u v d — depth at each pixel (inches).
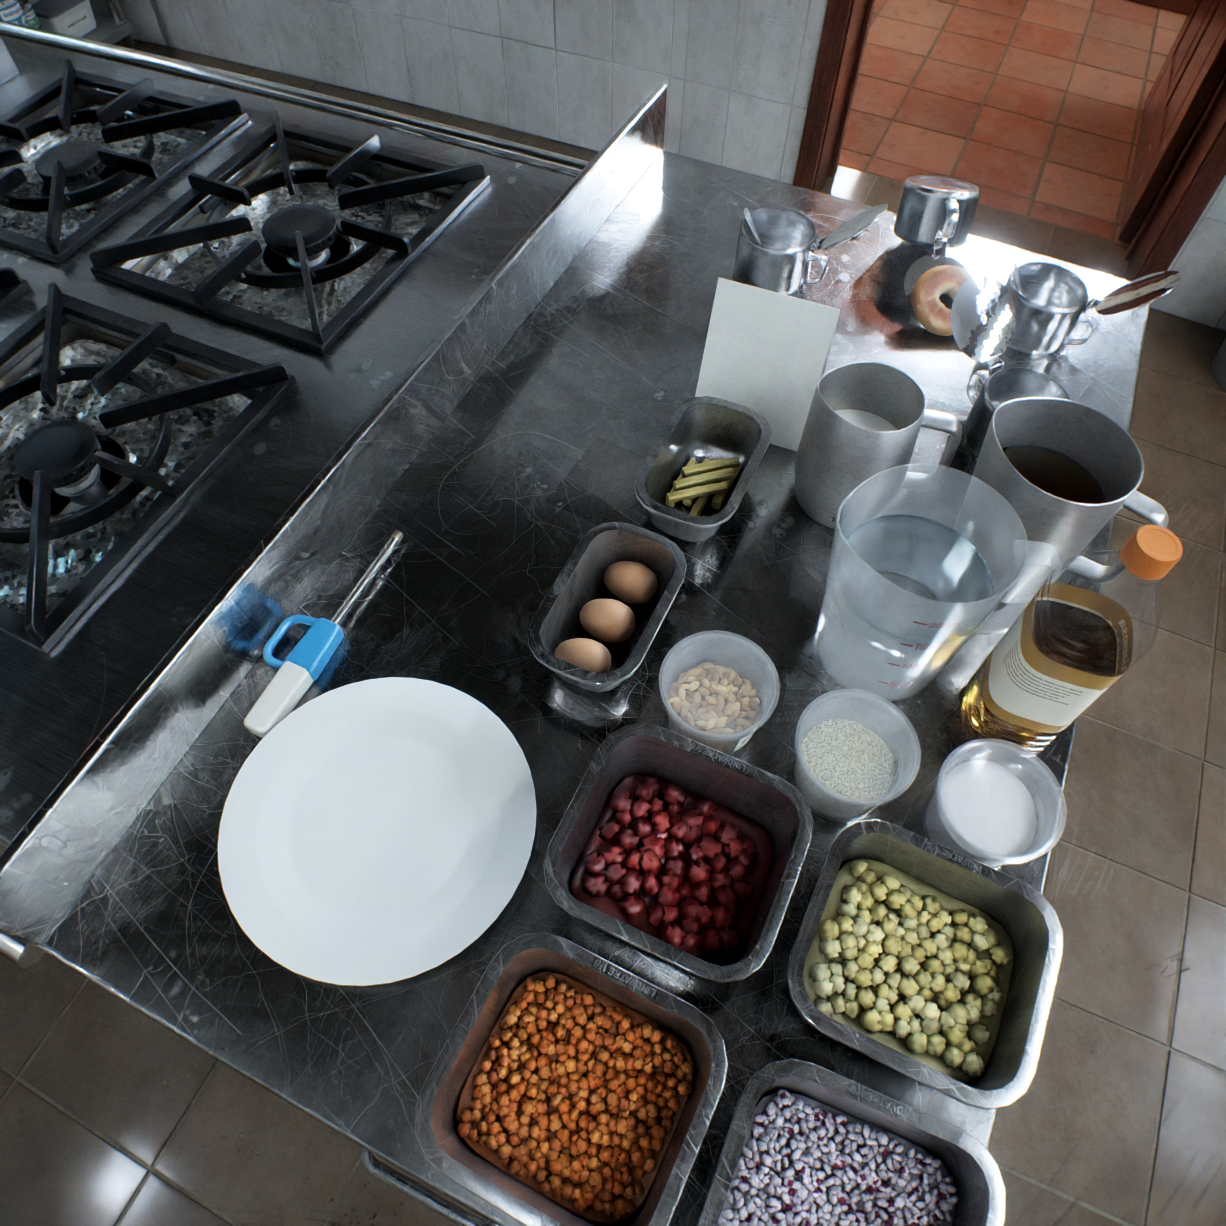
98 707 31.37
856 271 45.45
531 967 24.69
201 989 26.26
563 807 29.58
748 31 94.70
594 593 33.97
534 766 30.36
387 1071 25.14
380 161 50.60
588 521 36.21
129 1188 52.30
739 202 48.70
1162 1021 58.12
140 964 26.61
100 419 37.71
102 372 38.90
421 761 30.05
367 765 29.94
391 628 33.32
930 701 31.87
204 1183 52.58
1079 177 113.87
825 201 48.89
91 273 44.97
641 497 33.63
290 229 46.63
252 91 57.28
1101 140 119.26
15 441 40.87
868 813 29.55
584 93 109.11
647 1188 22.10
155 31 130.12
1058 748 30.89
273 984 26.38
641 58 102.38
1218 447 87.31
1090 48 134.72
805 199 48.96
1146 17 142.02
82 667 32.25
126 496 36.65
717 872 26.79
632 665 29.65
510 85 112.61
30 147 54.54
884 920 25.18
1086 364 41.85
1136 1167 53.42
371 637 33.10
